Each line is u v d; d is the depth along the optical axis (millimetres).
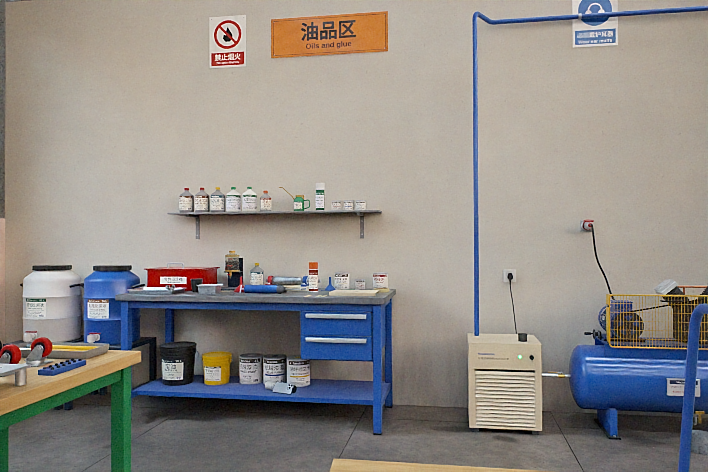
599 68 4054
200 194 4351
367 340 3606
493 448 3357
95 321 4159
